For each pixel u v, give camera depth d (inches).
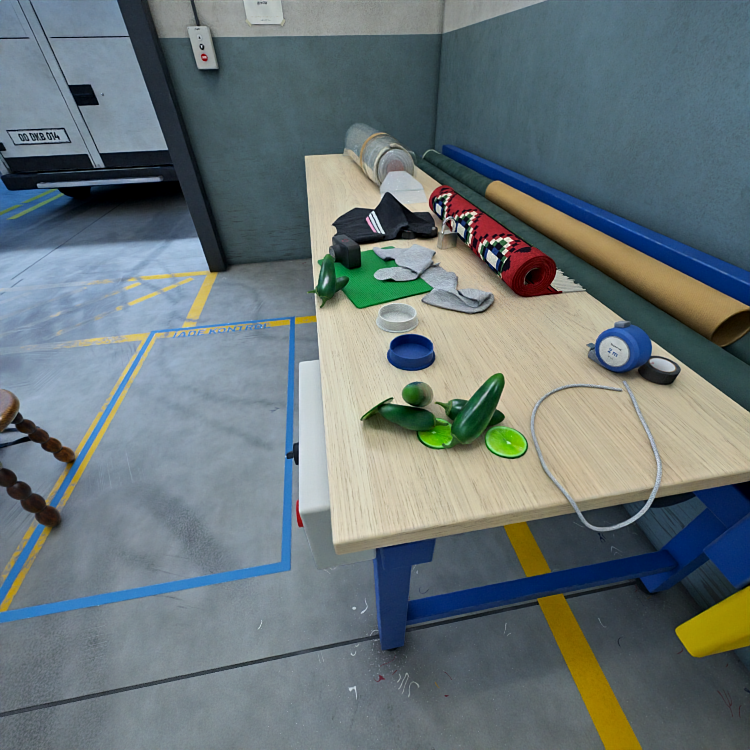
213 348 79.42
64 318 91.13
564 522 46.98
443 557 43.89
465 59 77.68
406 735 32.10
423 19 85.94
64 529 47.72
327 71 89.09
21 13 122.14
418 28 86.81
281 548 45.16
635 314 26.94
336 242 33.10
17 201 185.97
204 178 99.18
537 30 53.65
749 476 16.36
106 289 103.54
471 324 25.74
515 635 37.64
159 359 76.69
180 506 49.95
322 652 36.88
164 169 155.30
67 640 38.16
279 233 111.76
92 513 49.42
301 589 41.48
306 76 89.03
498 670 35.46
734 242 31.64
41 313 93.40
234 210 105.52
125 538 46.60
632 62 39.11
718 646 21.50
